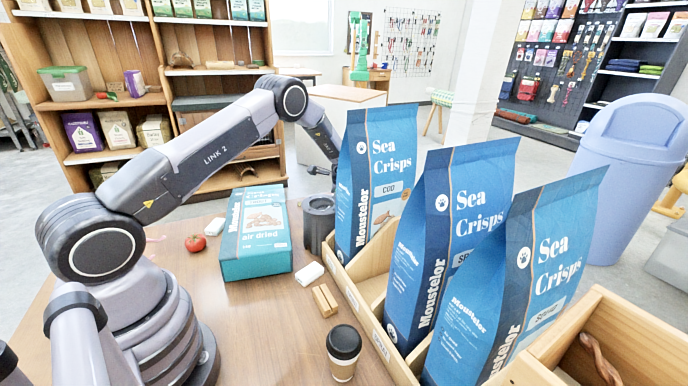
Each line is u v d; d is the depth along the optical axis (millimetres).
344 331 519
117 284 369
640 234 2195
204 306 678
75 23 2007
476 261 352
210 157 432
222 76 2533
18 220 2099
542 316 374
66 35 2014
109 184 375
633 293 1670
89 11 2009
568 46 4042
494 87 1467
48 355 566
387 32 5027
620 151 1587
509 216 291
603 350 225
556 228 336
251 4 2175
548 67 4321
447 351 419
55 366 127
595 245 1815
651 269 1855
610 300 214
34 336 599
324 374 551
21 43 1727
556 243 340
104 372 126
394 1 4885
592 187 364
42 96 1843
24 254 1792
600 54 3571
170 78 2329
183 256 825
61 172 2805
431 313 502
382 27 4998
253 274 745
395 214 720
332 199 851
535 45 4436
